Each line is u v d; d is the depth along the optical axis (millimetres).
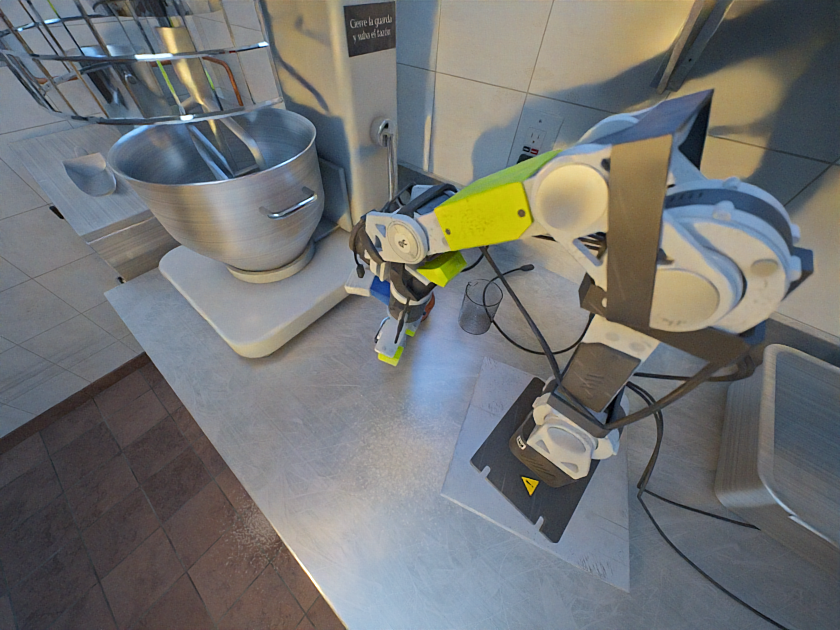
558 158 150
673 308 154
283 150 544
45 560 1004
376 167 557
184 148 491
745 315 146
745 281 148
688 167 170
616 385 220
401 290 343
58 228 1006
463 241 234
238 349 465
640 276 154
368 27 405
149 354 504
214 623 919
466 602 319
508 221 197
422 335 541
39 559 1004
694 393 479
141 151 432
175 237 423
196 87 362
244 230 400
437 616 312
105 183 664
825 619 317
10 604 936
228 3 840
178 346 516
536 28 446
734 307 148
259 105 301
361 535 354
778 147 366
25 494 1121
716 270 135
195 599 951
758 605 323
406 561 340
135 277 655
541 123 512
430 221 250
